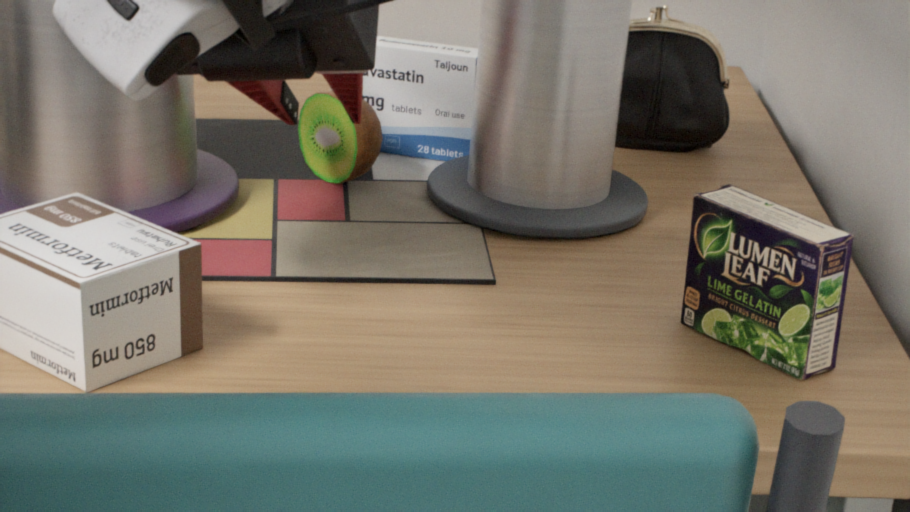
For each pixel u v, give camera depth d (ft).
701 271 3.101
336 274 3.269
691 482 2.176
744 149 4.038
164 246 2.881
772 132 4.158
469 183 3.612
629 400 2.184
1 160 3.425
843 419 2.139
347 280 3.259
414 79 3.760
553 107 3.429
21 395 2.122
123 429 2.085
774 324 3.002
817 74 4.092
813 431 2.115
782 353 3.008
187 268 2.898
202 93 4.196
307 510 2.148
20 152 3.357
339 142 3.614
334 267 3.297
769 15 4.615
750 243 2.991
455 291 3.252
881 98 3.561
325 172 3.672
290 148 3.856
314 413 2.123
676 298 3.277
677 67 3.902
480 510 2.172
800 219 2.978
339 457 2.113
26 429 2.073
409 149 3.835
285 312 3.136
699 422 2.167
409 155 3.841
